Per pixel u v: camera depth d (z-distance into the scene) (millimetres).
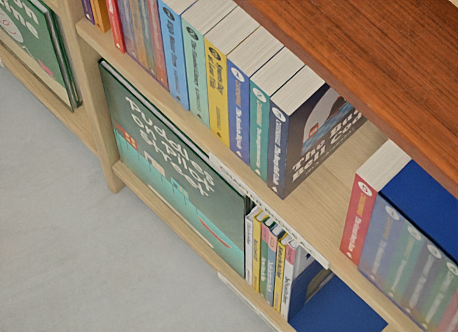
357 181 1041
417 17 842
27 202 1758
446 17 842
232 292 1707
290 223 1224
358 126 1252
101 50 1298
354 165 1245
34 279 1717
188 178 1458
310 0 847
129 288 1711
